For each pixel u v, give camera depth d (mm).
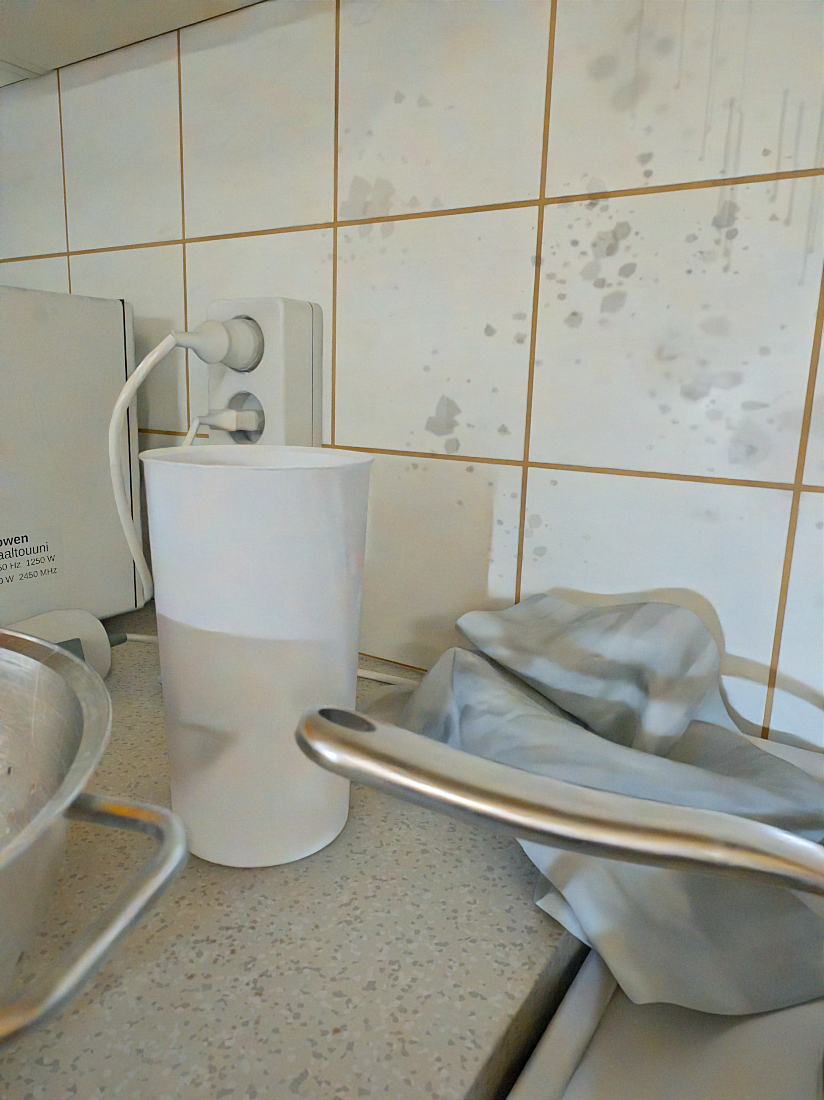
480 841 343
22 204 717
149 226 629
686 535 431
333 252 534
